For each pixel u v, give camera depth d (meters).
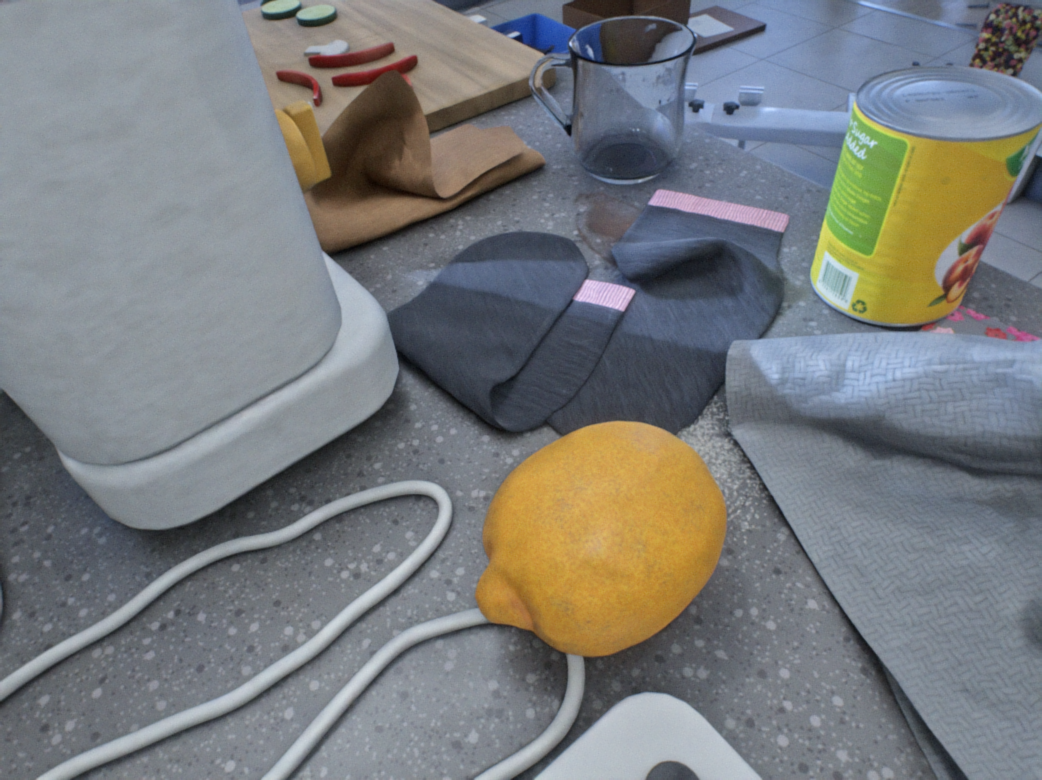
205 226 0.225
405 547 0.287
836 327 0.356
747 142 2.272
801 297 0.374
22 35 0.169
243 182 0.226
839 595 0.255
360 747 0.235
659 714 0.218
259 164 0.229
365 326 0.310
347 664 0.255
